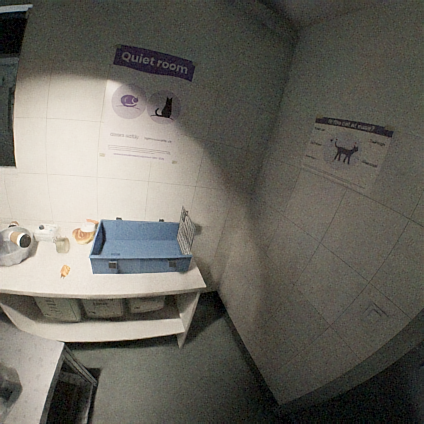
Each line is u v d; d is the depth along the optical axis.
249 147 1.110
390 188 0.482
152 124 0.833
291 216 0.956
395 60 0.364
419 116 0.346
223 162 1.095
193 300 0.913
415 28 0.234
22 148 0.597
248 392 0.926
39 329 0.681
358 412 0.685
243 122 1.011
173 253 0.973
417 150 0.376
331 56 0.635
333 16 0.536
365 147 0.567
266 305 1.072
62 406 0.426
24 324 0.587
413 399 0.607
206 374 1.020
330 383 0.547
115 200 0.946
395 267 0.445
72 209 0.860
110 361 0.912
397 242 0.450
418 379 0.781
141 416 0.648
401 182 0.442
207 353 1.185
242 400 0.866
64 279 0.589
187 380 0.950
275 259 1.047
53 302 0.720
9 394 0.199
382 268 0.491
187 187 1.085
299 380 0.713
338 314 0.627
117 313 0.974
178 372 0.992
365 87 0.519
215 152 1.043
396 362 1.061
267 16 0.660
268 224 1.128
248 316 1.229
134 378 0.863
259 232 1.206
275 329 0.966
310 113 0.819
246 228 1.347
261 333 1.074
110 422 0.552
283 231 1.005
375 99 0.491
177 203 1.111
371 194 0.555
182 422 0.674
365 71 0.499
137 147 0.860
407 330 0.345
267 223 1.138
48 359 0.385
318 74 0.733
